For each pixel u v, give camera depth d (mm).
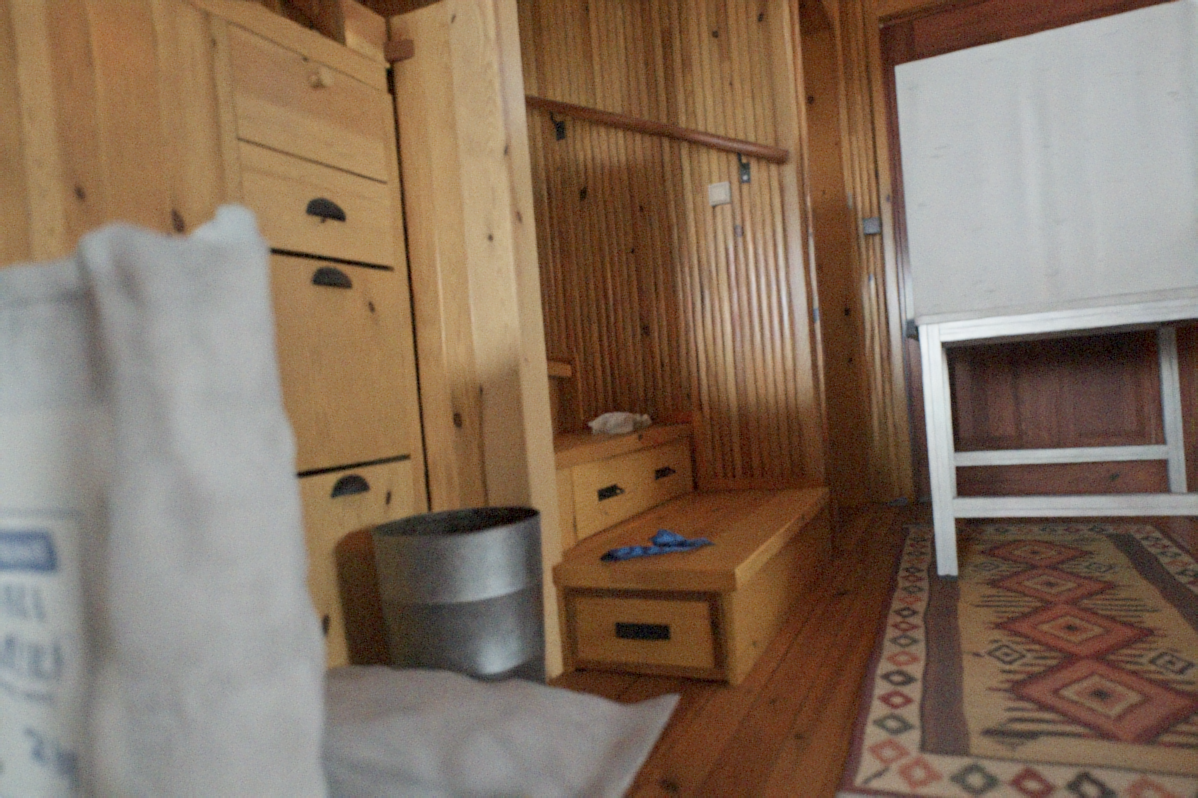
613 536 1947
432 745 1015
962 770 1135
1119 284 1917
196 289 723
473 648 1344
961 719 1297
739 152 2477
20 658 732
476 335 1660
